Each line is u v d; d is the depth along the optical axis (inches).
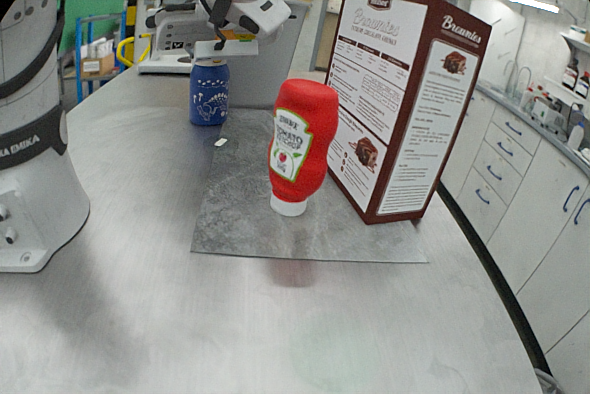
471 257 15.20
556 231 45.03
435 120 12.89
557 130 52.24
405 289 12.77
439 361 10.04
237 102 24.83
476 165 71.93
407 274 13.51
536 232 50.57
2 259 8.62
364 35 13.81
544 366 43.07
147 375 7.91
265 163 18.70
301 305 11.35
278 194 14.66
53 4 6.34
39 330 7.57
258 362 9.20
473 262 14.90
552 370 38.69
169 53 73.54
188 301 10.51
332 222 15.41
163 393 7.61
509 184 59.64
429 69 11.09
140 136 19.20
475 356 10.28
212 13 13.11
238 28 16.49
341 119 16.93
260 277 12.06
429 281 13.35
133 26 66.01
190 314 10.11
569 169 41.97
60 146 9.87
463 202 76.99
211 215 14.25
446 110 12.73
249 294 11.32
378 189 14.41
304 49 77.88
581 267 37.65
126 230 12.48
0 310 7.29
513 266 56.37
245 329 10.12
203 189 15.78
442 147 14.11
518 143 56.90
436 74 11.34
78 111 21.46
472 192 73.33
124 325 9.04
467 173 75.70
